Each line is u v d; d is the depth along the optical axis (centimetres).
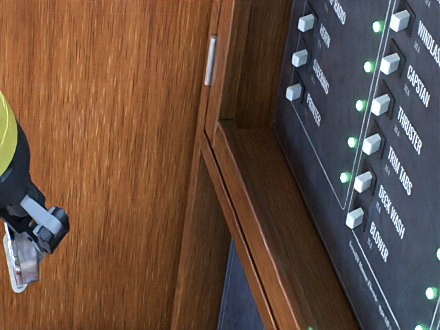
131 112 122.8
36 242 92.2
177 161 128.0
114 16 115.8
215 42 113.8
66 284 133.6
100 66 118.6
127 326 139.8
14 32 113.9
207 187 124.3
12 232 95.6
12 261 101.6
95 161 125.1
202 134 119.8
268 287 100.6
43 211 86.7
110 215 129.7
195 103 124.3
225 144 112.1
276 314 98.7
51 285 133.1
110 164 125.8
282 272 98.5
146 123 124.0
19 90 117.7
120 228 131.1
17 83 117.2
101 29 116.3
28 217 90.5
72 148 123.3
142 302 138.3
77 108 120.7
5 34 113.8
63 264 131.8
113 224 130.5
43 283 132.6
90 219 129.3
